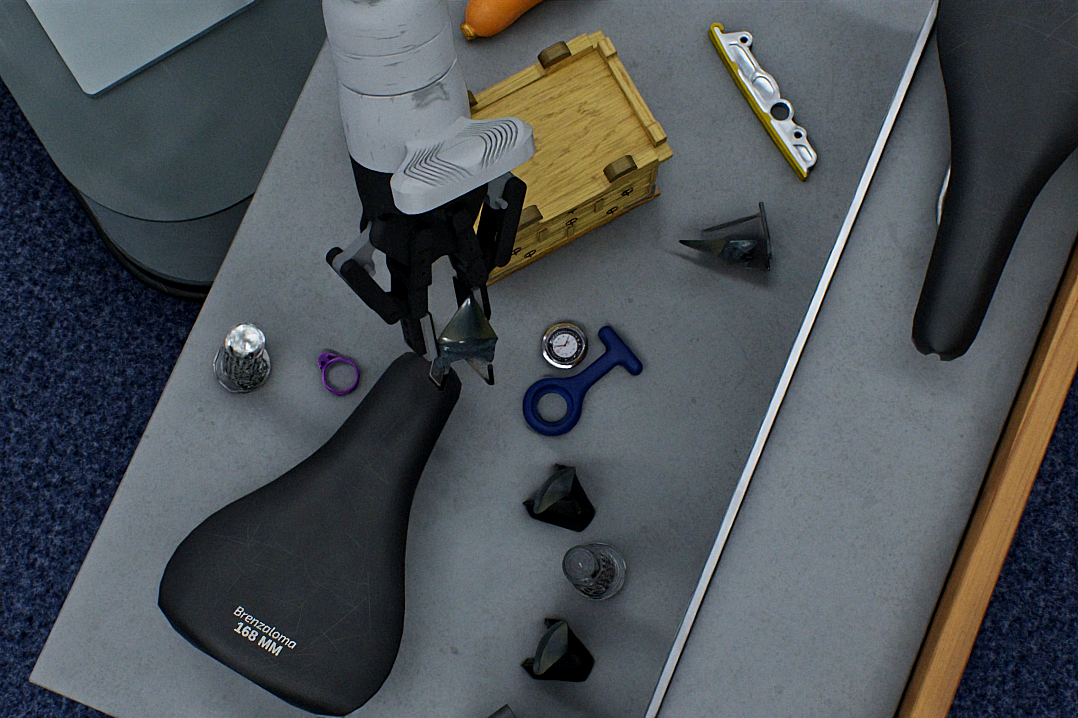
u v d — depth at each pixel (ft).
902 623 4.315
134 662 4.961
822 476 4.378
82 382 7.619
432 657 4.957
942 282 4.265
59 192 7.765
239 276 5.149
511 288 5.137
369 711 4.933
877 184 4.505
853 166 5.191
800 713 4.280
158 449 5.064
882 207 4.495
